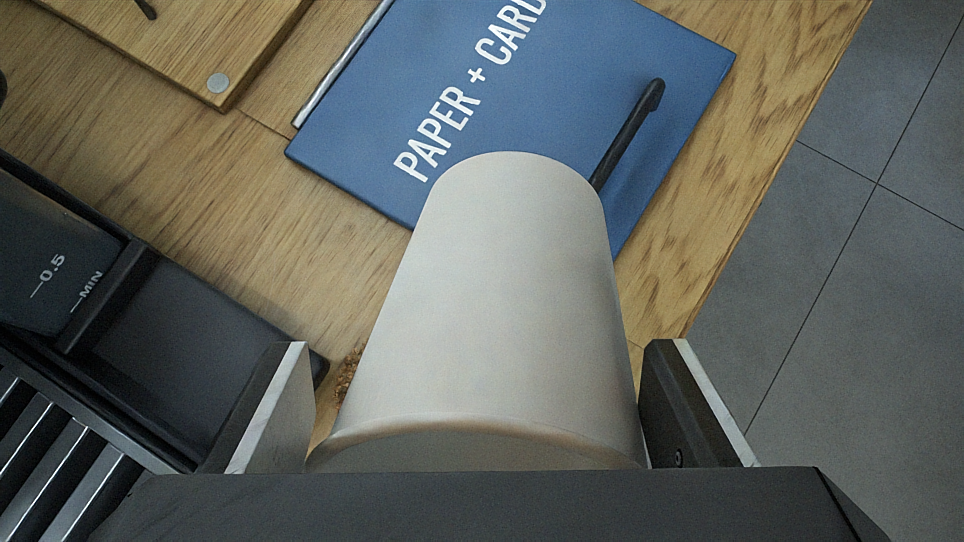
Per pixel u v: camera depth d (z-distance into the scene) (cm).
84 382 42.3
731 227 49.0
